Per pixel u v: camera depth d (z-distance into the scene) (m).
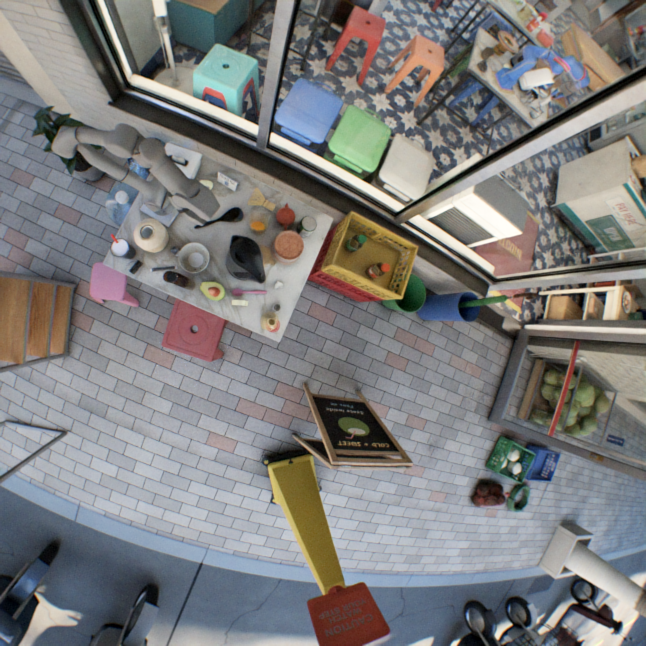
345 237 1.625
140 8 1.207
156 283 1.059
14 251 1.466
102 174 1.607
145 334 1.703
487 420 2.391
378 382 2.101
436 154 2.275
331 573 0.969
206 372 1.798
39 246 1.516
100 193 1.623
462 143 2.360
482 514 2.409
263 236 1.167
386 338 2.120
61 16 0.686
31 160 1.482
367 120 1.516
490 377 2.395
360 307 2.069
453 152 2.326
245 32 1.859
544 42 1.759
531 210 2.588
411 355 2.175
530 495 2.607
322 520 1.273
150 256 1.053
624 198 1.983
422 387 2.201
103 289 1.456
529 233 2.560
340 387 2.026
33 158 1.484
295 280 1.199
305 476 1.637
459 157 2.343
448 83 2.353
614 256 2.717
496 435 2.427
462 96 2.182
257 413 1.877
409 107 2.219
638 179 1.874
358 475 2.060
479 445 2.370
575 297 2.783
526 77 1.547
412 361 2.178
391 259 1.698
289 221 1.141
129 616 1.341
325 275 1.650
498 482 2.455
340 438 1.394
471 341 2.333
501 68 1.592
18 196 1.465
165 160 0.664
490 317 2.395
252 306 1.154
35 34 0.786
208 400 1.799
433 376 2.228
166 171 0.673
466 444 2.328
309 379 1.969
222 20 1.524
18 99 1.422
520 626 2.280
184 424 1.754
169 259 1.072
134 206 1.034
